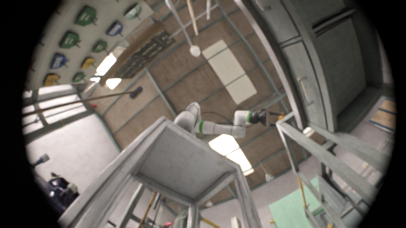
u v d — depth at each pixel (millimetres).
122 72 822
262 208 4028
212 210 5253
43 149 2020
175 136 448
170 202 5663
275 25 311
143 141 298
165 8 3681
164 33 732
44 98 328
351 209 807
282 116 757
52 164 2137
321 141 4579
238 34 4121
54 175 439
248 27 4104
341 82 303
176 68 4626
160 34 712
